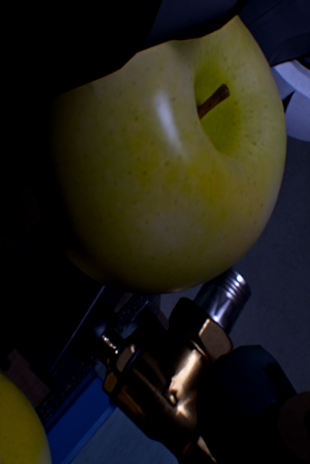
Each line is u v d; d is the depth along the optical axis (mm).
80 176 190
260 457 103
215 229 196
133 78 183
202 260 202
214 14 115
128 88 183
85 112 186
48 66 93
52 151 195
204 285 349
